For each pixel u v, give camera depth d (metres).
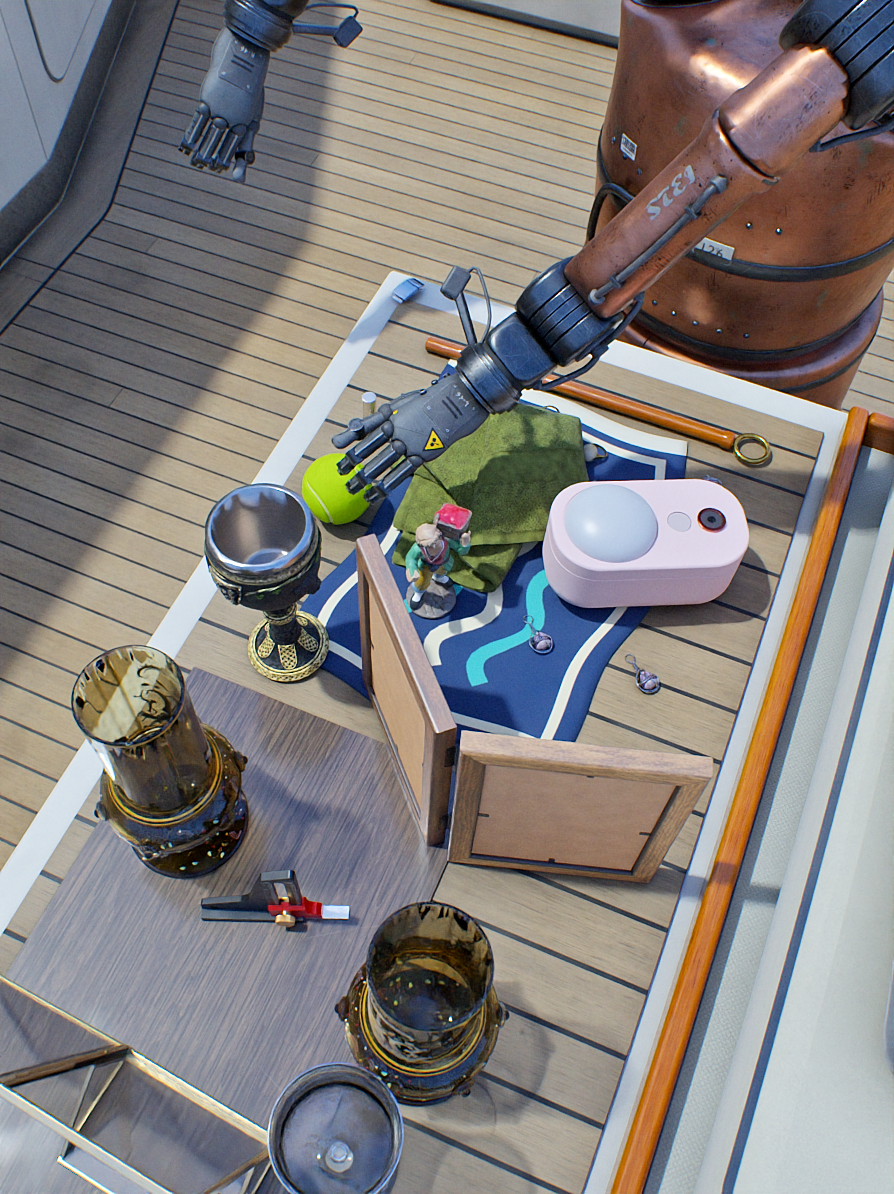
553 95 2.450
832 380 1.395
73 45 2.216
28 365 1.998
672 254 0.851
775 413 1.181
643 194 0.841
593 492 0.987
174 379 1.985
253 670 1.002
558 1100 0.817
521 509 1.049
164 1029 0.836
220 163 1.057
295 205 2.239
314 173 2.293
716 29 1.116
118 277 2.121
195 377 1.989
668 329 1.336
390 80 2.469
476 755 0.732
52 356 2.010
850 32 0.735
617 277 0.865
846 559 1.077
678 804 0.764
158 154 2.319
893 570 0.937
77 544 1.794
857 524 1.100
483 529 1.029
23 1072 0.678
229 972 0.859
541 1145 0.800
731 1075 0.786
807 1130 0.699
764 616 1.041
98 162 2.301
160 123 2.375
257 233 2.193
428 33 2.570
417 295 1.265
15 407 1.945
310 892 0.894
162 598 1.743
